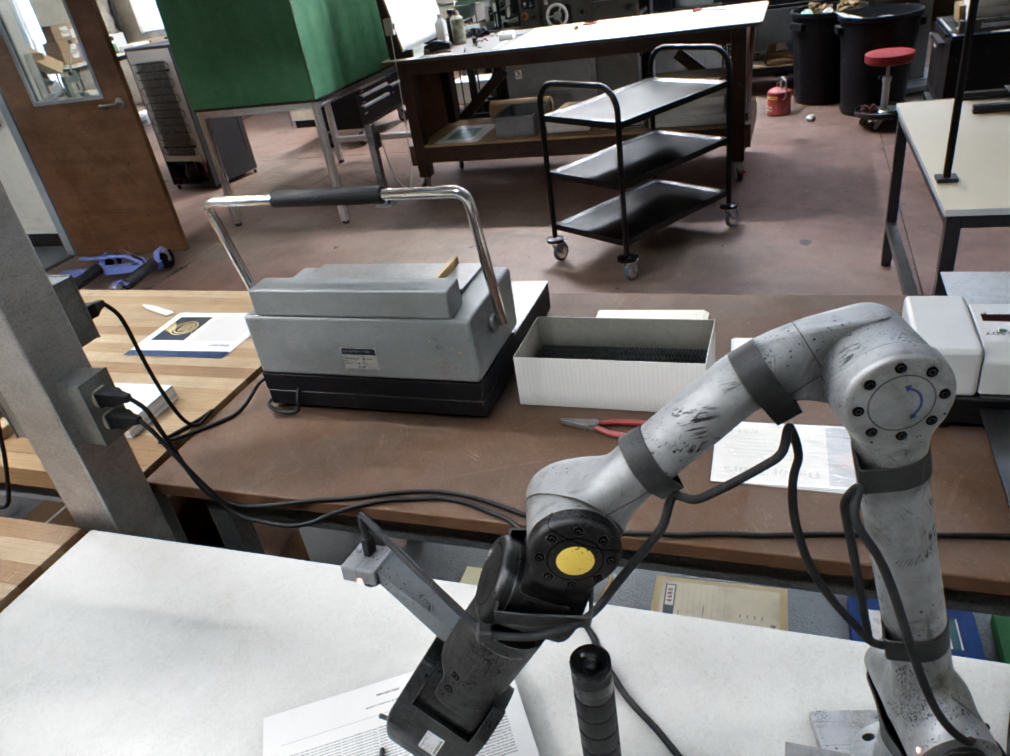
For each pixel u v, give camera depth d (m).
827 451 1.132
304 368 1.398
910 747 0.620
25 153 5.259
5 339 1.068
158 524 1.322
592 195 5.120
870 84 5.602
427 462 1.257
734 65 4.569
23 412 1.148
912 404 0.452
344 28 5.172
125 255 4.931
